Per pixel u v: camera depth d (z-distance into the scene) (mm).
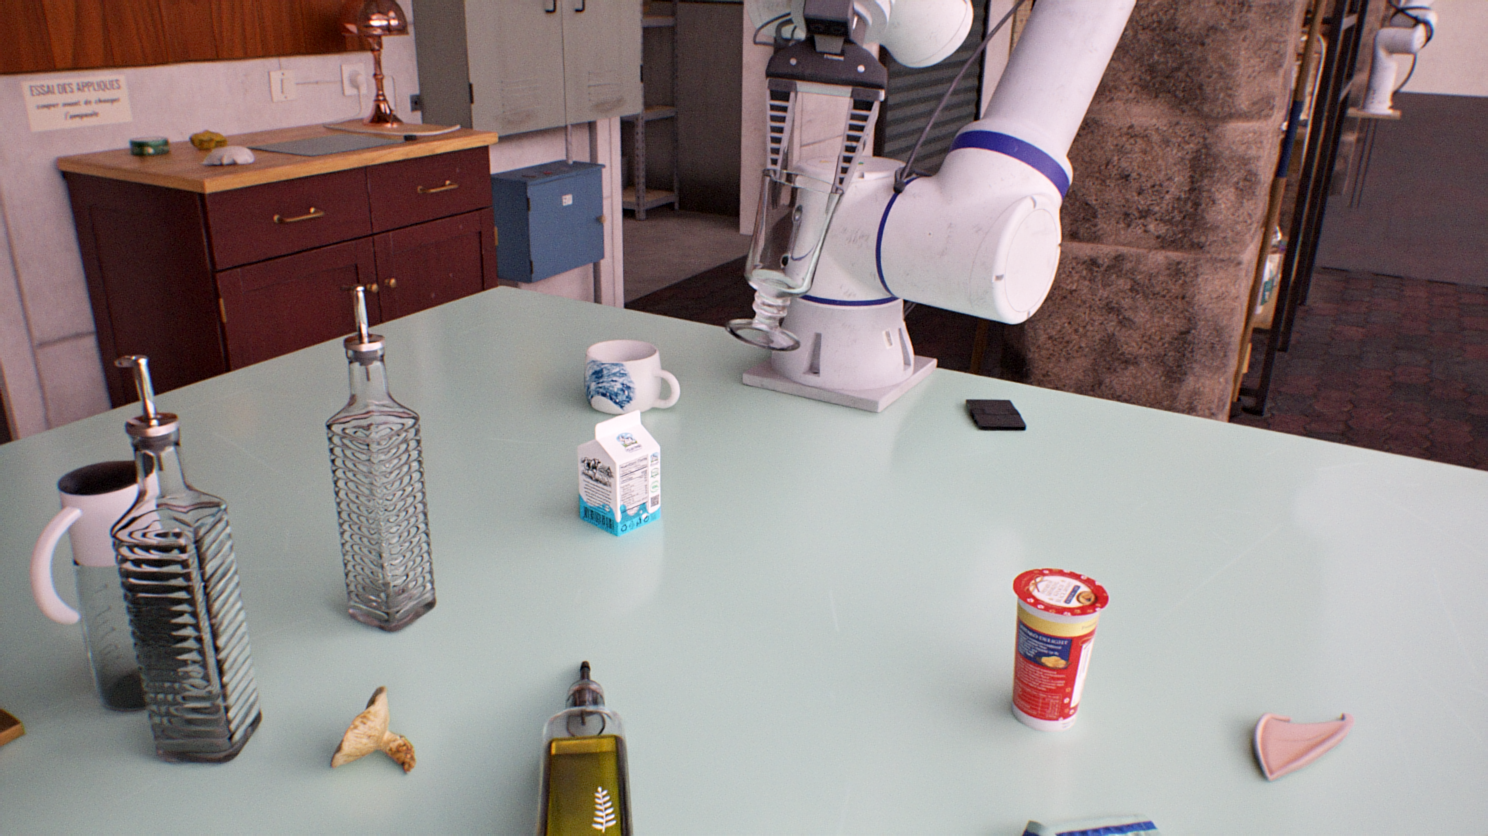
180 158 2548
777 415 1486
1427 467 1367
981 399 1532
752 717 885
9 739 836
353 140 2832
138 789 795
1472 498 1288
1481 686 943
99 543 824
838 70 1057
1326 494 1290
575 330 1814
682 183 6504
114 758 826
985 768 834
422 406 1491
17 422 2602
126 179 2440
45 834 753
